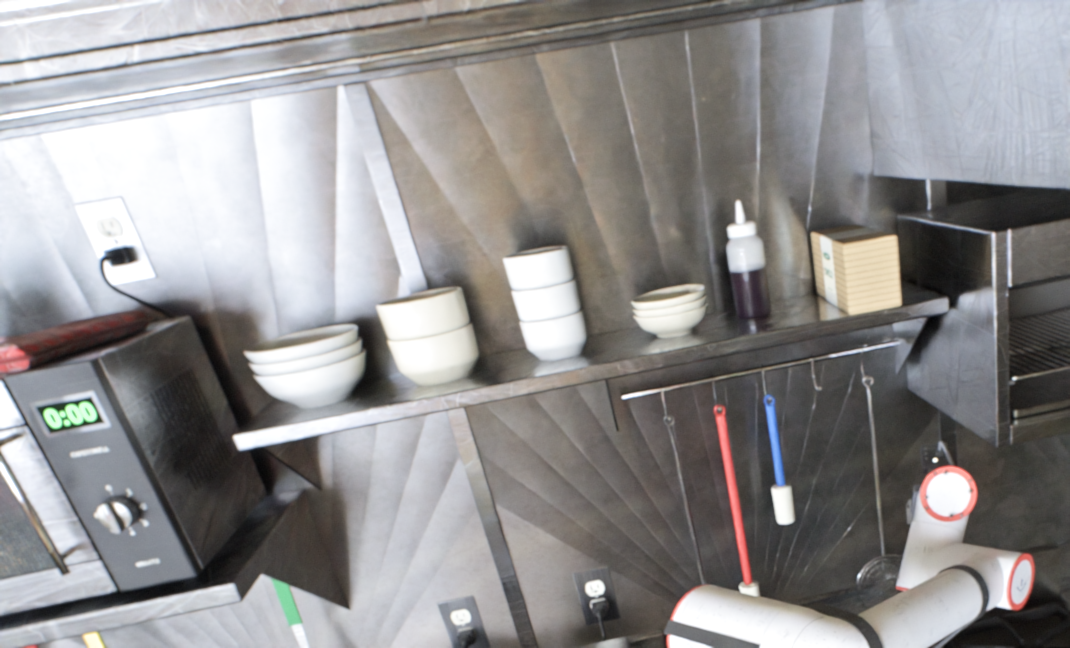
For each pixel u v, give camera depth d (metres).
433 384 1.407
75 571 1.226
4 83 0.929
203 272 1.429
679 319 1.415
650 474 1.708
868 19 1.405
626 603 1.821
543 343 1.407
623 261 1.531
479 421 1.608
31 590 1.227
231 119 1.346
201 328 1.464
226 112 1.341
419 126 1.391
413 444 1.606
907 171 1.387
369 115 1.369
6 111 1.130
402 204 1.432
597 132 1.437
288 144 1.372
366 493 1.630
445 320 1.360
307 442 1.573
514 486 1.672
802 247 1.572
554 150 1.438
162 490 1.217
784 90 1.457
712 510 1.764
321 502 1.623
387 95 1.366
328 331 1.450
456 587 1.742
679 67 1.417
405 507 1.654
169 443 1.265
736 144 1.480
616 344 1.470
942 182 1.558
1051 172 0.981
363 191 1.417
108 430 1.154
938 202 1.572
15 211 1.350
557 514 1.711
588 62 1.393
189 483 1.296
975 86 1.109
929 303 1.405
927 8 1.192
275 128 1.360
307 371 1.332
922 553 1.341
